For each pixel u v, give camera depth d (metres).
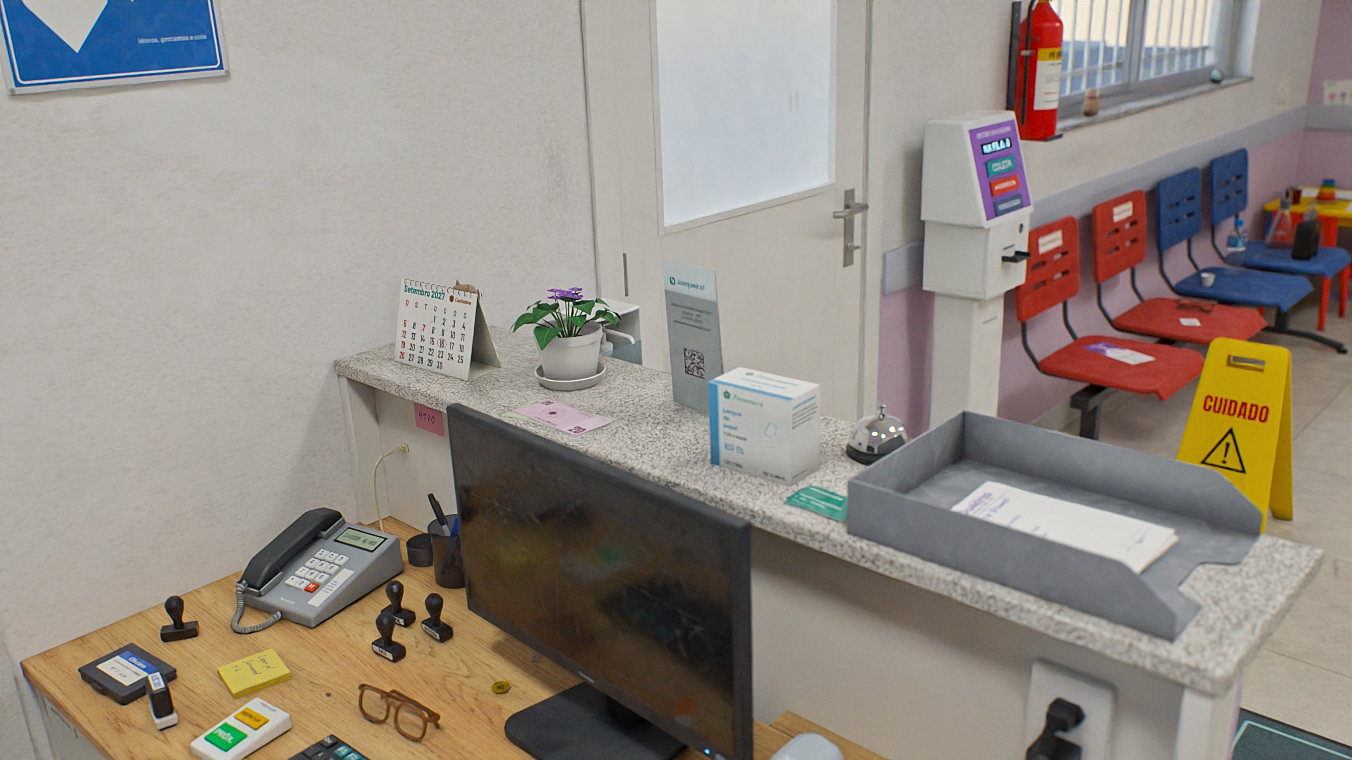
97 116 1.536
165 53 1.576
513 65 2.031
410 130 1.901
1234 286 4.329
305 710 1.467
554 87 2.111
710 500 1.343
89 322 1.583
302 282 1.811
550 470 1.289
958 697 1.238
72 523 1.622
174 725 1.445
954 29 3.105
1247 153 4.953
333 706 1.473
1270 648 2.816
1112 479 1.278
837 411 3.062
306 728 1.431
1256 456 3.193
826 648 1.356
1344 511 3.488
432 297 1.794
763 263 2.688
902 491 1.304
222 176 1.680
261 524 1.846
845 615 1.320
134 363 1.641
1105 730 1.108
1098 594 1.047
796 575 1.357
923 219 3.030
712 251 2.542
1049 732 1.097
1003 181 2.985
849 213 2.792
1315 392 4.437
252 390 1.786
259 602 1.700
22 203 1.490
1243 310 4.034
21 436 1.547
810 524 1.255
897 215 3.084
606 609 1.280
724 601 1.126
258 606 1.705
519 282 2.145
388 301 1.938
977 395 3.170
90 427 1.613
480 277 2.074
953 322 3.114
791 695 1.419
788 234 2.738
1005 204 2.984
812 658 1.376
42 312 1.535
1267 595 1.081
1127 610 1.032
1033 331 3.877
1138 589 1.019
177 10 1.576
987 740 1.227
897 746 1.320
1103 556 1.034
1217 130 4.827
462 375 1.756
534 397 1.671
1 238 1.480
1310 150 5.755
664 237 2.416
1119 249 4.059
